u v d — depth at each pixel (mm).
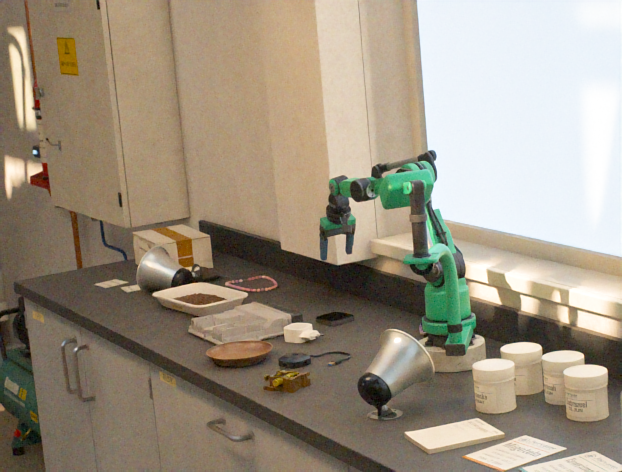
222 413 3291
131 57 4633
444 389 3036
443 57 3642
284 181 3911
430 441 2712
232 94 4378
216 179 4576
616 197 3162
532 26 3316
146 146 4693
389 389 2862
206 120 4568
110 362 3878
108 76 4606
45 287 4313
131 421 3813
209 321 3626
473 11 3501
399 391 2888
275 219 4269
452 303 3012
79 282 4340
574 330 3096
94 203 4900
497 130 3497
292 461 3019
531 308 3252
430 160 3203
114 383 3878
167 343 3581
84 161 4917
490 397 2853
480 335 3409
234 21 4287
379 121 3740
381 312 3693
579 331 3082
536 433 2729
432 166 3201
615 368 2999
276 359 3362
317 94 3677
